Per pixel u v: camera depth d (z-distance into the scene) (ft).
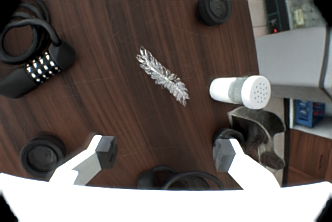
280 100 4.949
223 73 0.914
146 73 0.751
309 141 4.374
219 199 0.222
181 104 0.850
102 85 0.690
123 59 0.702
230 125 0.988
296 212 0.198
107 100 0.709
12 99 0.565
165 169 0.831
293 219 0.189
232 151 0.343
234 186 1.139
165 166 0.834
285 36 2.980
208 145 0.971
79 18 0.606
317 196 0.214
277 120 0.833
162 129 0.836
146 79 0.756
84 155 0.317
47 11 0.537
